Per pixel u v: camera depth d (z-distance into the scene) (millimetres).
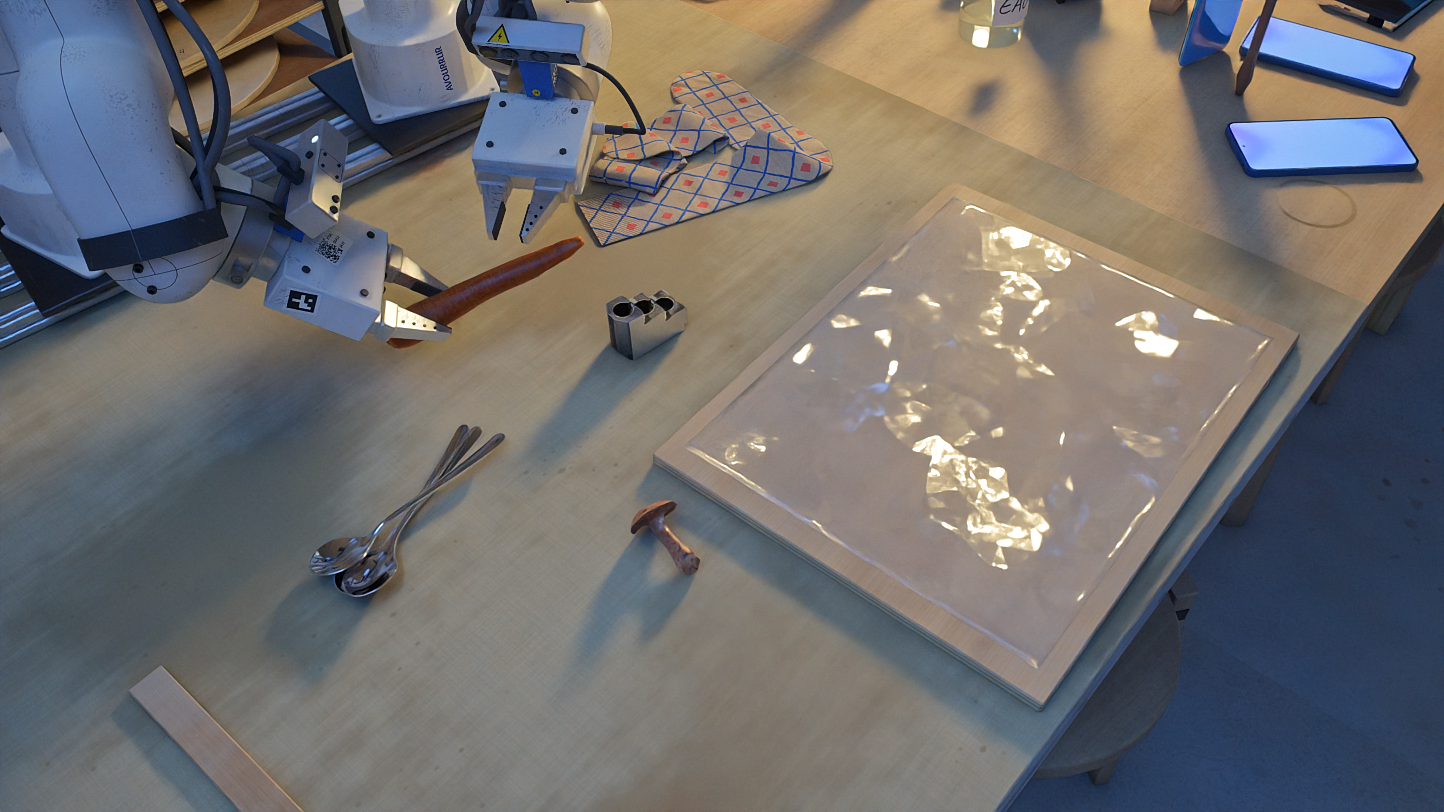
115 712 753
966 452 864
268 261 821
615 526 842
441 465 874
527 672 765
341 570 800
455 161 1141
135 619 800
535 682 760
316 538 842
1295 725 1554
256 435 909
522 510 854
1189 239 1035
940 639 761
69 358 972
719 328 975
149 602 809
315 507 860
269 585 816
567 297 1005
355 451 896
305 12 2365
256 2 2358
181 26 2297
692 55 1256
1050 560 798
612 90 1216
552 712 745
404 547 834
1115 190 1085
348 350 969
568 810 702
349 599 806
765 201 1086
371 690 759
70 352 977
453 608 799
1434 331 2038
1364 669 1607
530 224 931
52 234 991
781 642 775
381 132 1131
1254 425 889
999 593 782
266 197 811
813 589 802
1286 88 1189
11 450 906
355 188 1116
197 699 758
